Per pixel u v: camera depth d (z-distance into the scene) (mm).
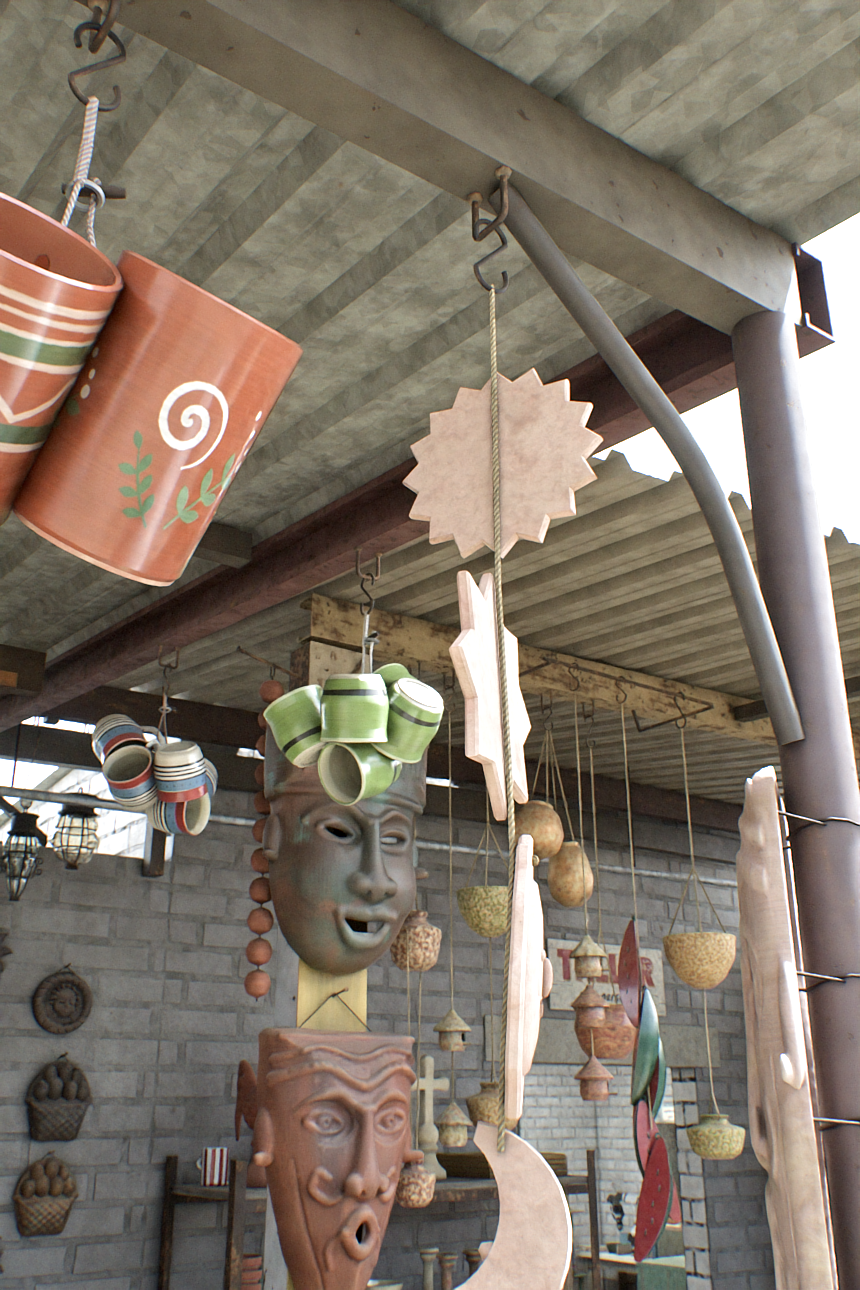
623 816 5229
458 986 4434
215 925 3925
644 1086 2461
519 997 665
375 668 3323
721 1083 5097
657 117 1023
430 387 1505
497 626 813
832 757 959
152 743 2198
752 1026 923
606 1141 11319
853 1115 864
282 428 1693
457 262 1241
